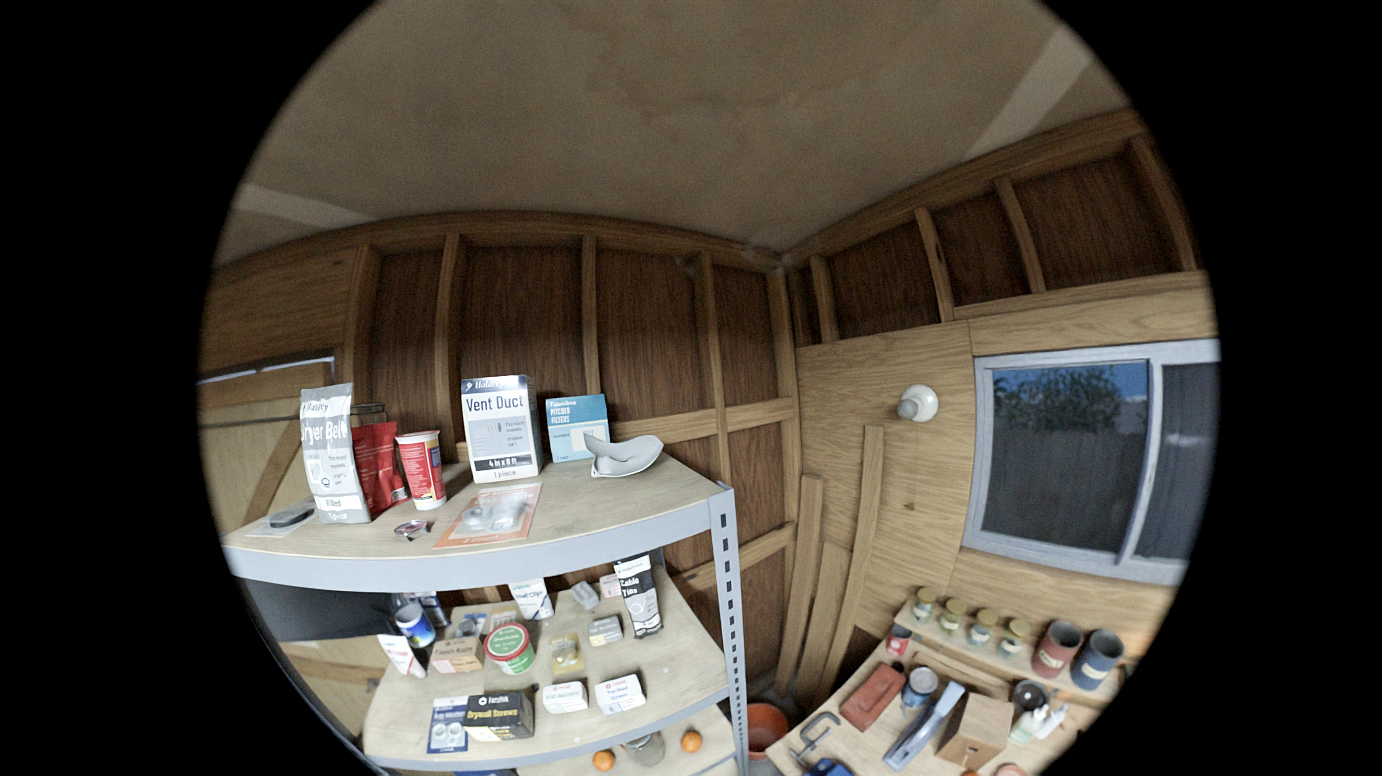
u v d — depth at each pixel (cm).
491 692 20.7
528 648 31.1
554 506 28.5
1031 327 35.0
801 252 96.3
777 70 26.9
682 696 27.9
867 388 78.4
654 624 42.6
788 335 104.6
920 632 45.3
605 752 26.1
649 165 51.0
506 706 17.1
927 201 51.4
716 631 90.9
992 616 32.0
